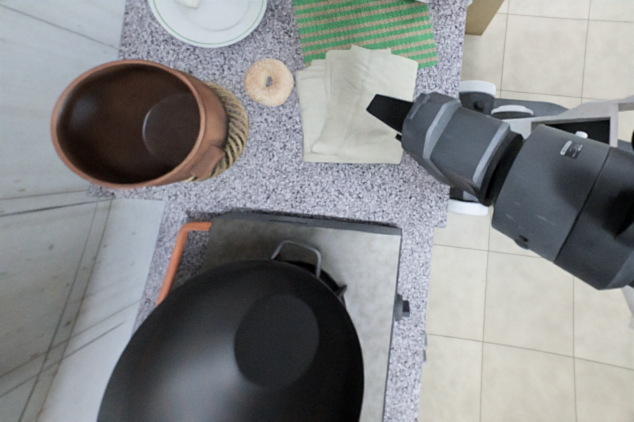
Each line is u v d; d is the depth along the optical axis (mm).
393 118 232
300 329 476
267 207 483
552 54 1371
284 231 532
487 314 1274
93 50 476
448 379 1253
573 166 158
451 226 1304
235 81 501
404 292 610
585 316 1275
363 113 479
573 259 156
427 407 1245
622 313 1276
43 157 435
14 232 423
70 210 473
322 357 464
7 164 407
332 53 495
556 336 1268
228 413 449
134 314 607
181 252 606
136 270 592
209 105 401
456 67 504
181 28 489
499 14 1387
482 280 1285
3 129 400
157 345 417
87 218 495
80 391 546
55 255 467
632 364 1261
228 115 490
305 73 487
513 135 198
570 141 171
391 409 593
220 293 447
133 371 403
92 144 414
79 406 552
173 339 430
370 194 485
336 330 450
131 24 508
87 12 467
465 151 188
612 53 1371
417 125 193
